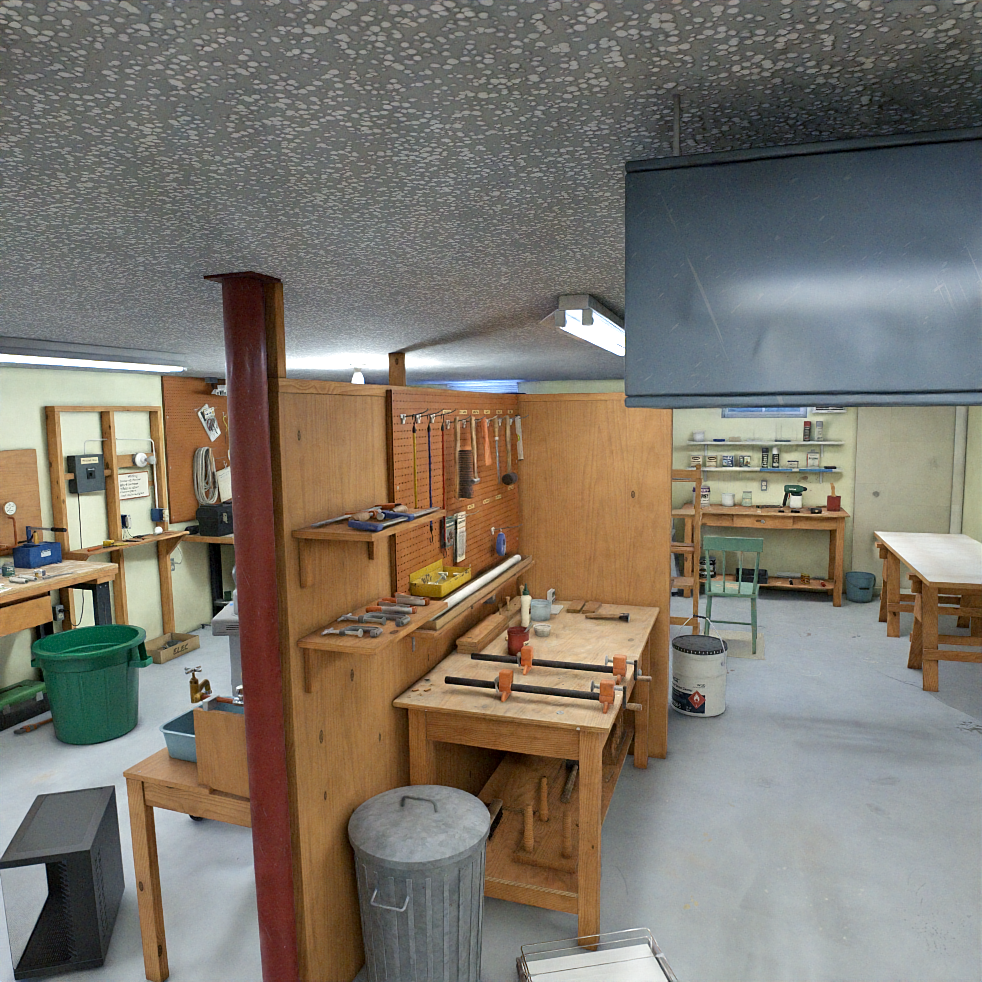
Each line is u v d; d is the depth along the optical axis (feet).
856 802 10.905
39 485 15.682
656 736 12.466
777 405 2.447
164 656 17.641
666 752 12.643
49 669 12.881
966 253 2.214
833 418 23.076
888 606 18.950
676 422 24.655
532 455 12.626
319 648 6.400
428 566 9.005
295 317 8.365
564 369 19.167
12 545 15.027
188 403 19.884
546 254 5.226
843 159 2.294
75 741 13.105
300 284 6.271
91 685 12.981
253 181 3.483
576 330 7.597
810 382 2.400
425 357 14.559
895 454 22.512
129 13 1.978
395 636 6.579
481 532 10.861
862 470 22.868
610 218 4.262
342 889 7.325
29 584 13.385
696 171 2.440
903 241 2.266
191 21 2.034
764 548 24.185
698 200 2.449
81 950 7.548
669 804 11.001
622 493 12.201
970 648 17.838
